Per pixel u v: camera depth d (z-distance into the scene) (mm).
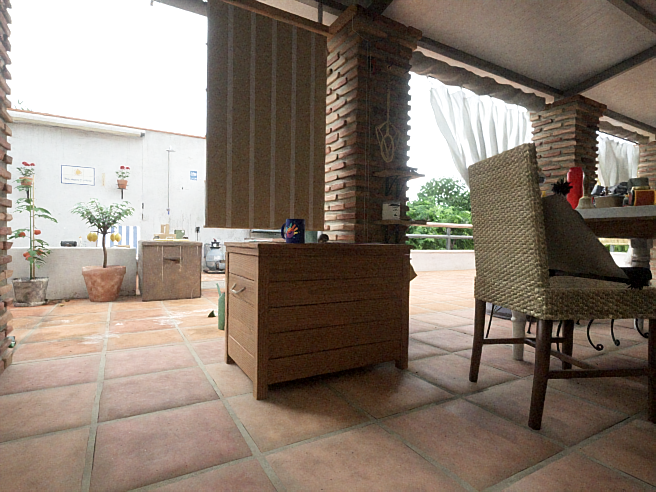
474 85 3092
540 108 3586
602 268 1233
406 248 1735
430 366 1811
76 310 3026
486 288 1525
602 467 1014
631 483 948
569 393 1511
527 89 3631
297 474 963
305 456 1044
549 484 939
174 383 1548
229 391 1477
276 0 2330
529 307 1255
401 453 1066
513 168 1265
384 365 1816
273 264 1421
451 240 9592
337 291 1569
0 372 1601
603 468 1010
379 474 968
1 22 1608
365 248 1630
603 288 1237
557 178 3579
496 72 3217
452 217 8819
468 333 2473
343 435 1159
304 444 1105
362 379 1626
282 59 2214
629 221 1647
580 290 1191
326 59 2365
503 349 2118
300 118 2284
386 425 1228
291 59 2243
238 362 1629
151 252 3497
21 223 5343
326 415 1288
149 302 3452
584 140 3530
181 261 3633
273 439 1129
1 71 1645
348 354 1606
